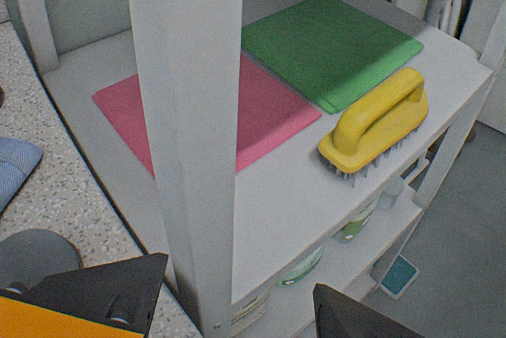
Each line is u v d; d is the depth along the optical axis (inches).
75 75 20.10
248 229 14.12
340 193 15.71
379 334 4.38
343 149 15.55
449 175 54.02
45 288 3.68
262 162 16.81
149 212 14.29
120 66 21.05
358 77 21.20
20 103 14.03
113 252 9.93
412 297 39.36
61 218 10.53
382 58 22.56
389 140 16.42
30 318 3.12
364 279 37.72
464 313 37.73
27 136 12.82
